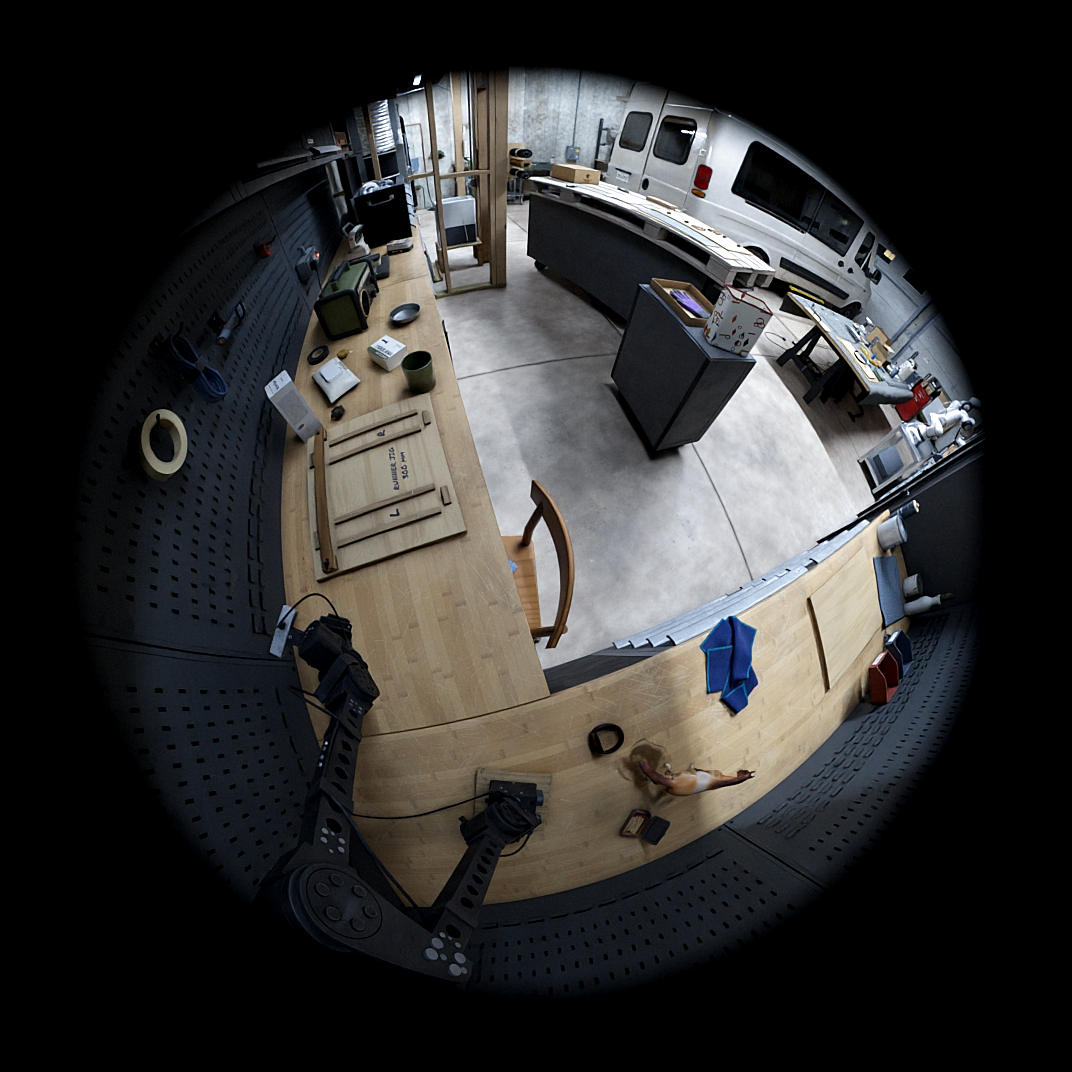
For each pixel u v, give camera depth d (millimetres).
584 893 427
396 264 1110
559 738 595
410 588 678
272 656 527
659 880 392
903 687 426
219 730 286
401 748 573
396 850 480
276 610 599
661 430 1629
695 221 1278
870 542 758
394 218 1069
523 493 1793
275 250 563
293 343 839
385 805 523
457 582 686
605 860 490
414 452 755
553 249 2097
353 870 128
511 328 2218
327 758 232
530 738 594
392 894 406
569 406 1985
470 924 133
